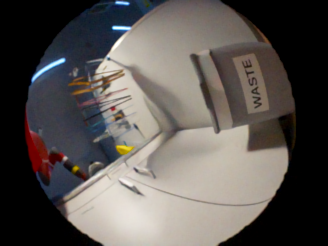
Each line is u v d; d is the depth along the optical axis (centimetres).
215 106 30.7
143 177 42.1
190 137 60.3
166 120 83.0
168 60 62.6
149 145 71.6
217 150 40.1
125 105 106.0
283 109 17.5
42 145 36.4
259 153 26.6
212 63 26.2
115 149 170.3
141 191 34.5
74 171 72.6
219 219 15.5
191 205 23.0
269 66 16.5
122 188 38.8
